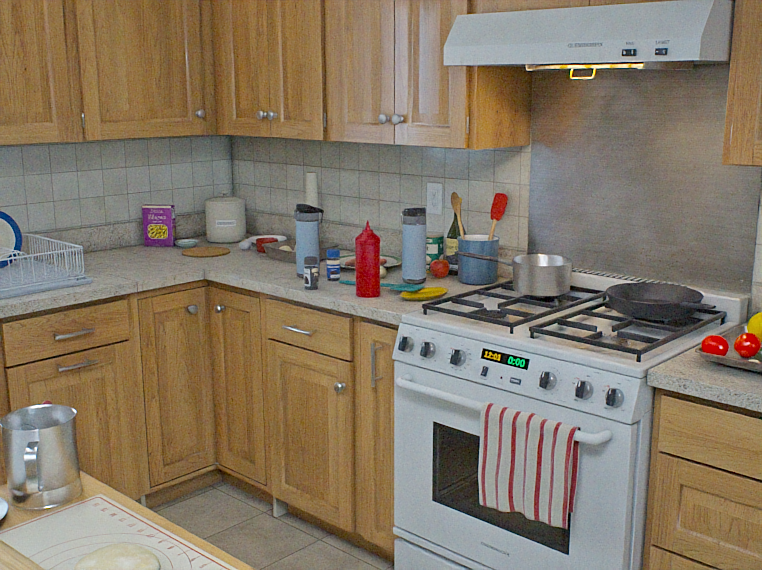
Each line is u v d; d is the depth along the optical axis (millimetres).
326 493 3038
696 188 2583
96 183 3572
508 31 2420
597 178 2795
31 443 1385
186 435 3374
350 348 2839
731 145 2183
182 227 3888
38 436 1391
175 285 3231
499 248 3089
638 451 2151
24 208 3371
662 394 2137
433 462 2562
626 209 2746
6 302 2764
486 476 2332
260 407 3244
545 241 2966
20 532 1342
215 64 3532
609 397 2096
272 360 3115
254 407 3269
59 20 3032
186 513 3357
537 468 2217
